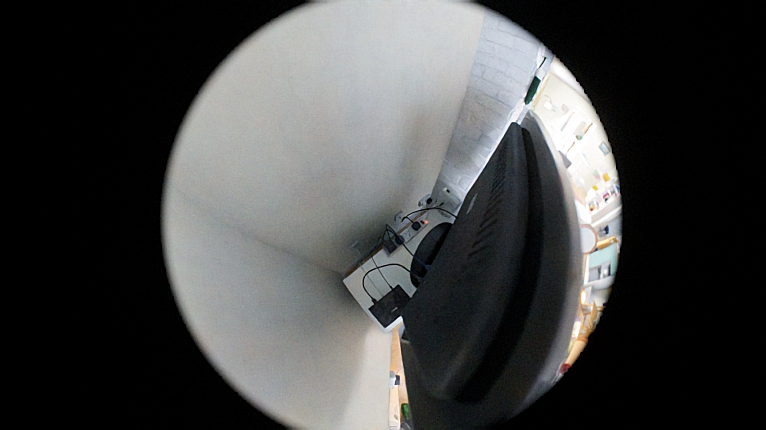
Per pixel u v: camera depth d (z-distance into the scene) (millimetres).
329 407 136
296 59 150
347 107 334
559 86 1246
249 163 244
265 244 443
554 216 113
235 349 95
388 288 695
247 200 297
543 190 154
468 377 85
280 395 90
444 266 389
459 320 143
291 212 463
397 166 738
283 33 81
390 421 332
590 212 1677
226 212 254
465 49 324
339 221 733
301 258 704
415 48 265
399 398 792
